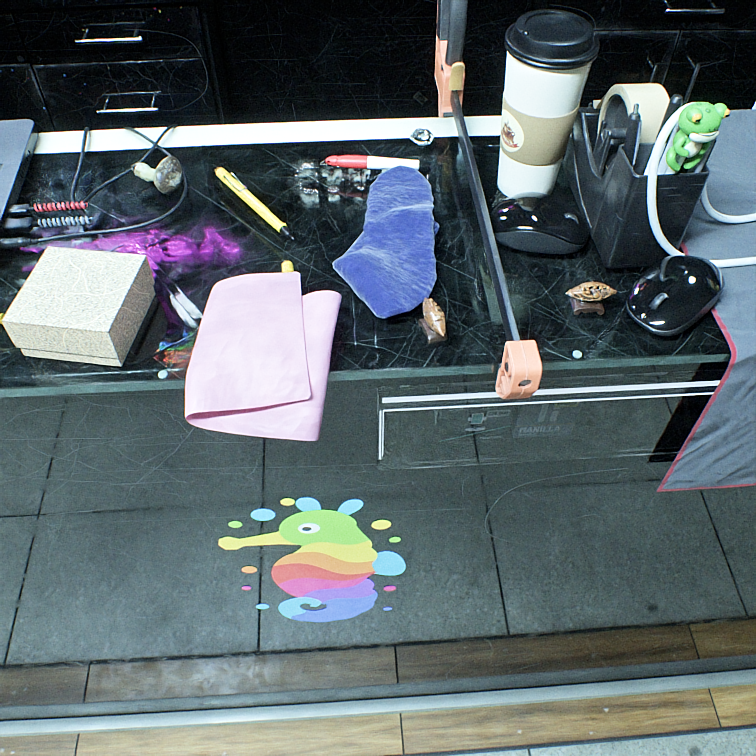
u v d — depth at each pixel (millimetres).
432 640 1161
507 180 742
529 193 704
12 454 688
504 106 691
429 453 767
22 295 600
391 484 777
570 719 1377
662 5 1484
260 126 833
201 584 940
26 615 983
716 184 772
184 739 1350
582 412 801
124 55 1429
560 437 780
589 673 1365
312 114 1709
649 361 626
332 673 1256
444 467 758
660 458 775
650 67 1590
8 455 689
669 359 625
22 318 583
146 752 1335
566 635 1189
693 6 1489
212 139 816
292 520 823
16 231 707
